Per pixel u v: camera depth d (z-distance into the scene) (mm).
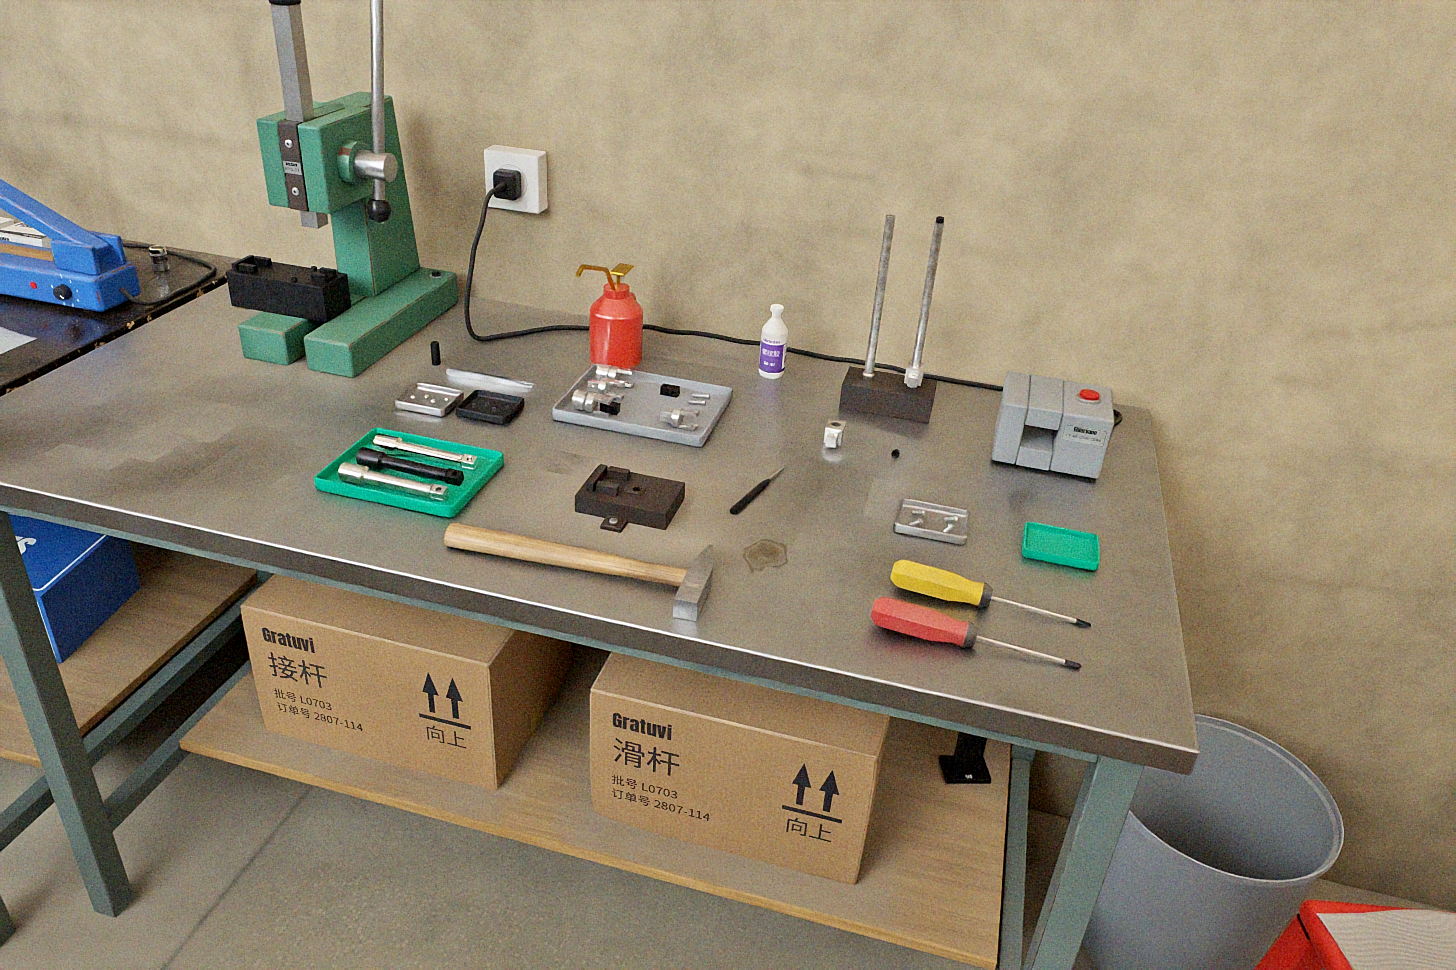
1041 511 1253
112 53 1683
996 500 1269
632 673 1515
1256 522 1551
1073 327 1487
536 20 1482
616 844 1567
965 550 1174
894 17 1359
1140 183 1376
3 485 1175
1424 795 1693
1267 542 1562
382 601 1620
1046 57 1335
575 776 1675
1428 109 1254
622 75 1486
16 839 1738
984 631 1054
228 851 1743
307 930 1629
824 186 1485
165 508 1152
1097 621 1078
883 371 1560
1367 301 1371
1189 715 967
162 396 1367
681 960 1623
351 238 1518
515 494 1217
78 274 1544
